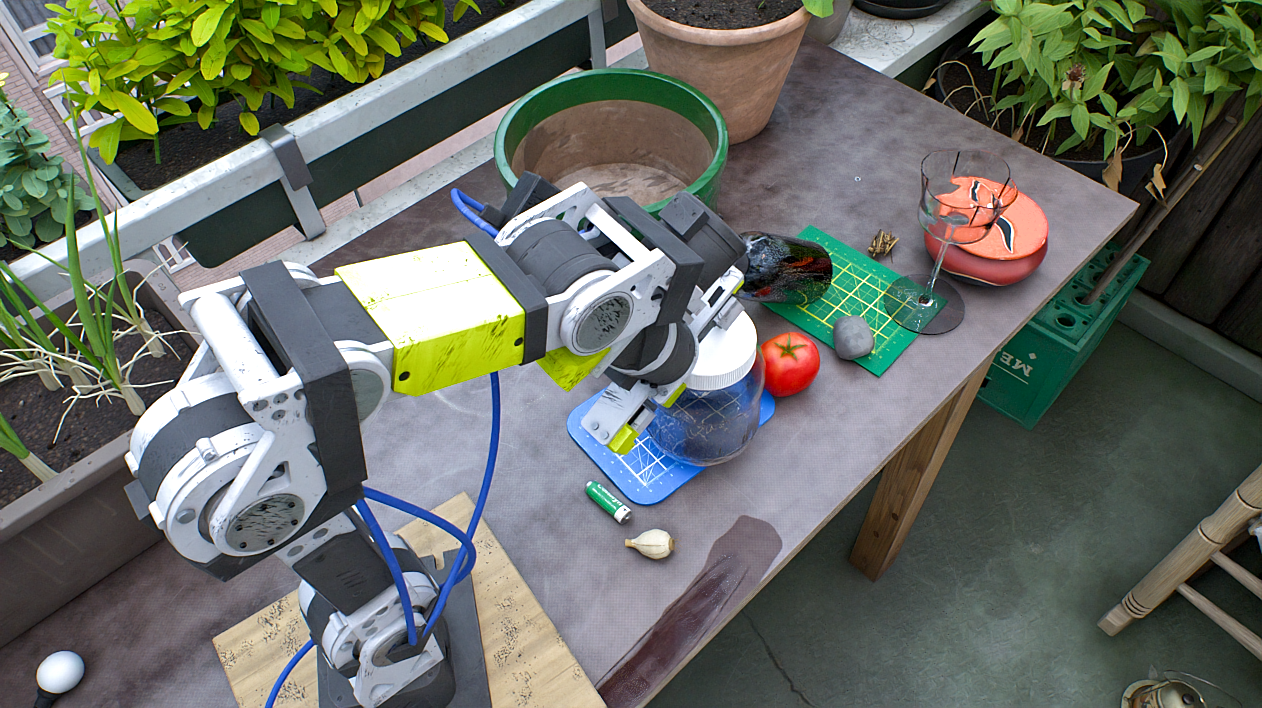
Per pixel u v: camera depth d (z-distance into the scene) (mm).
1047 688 1434
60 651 720
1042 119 1206
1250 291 1674
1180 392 1787
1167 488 1654
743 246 551
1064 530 1606
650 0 1014
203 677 704
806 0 934
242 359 371
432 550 753
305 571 467
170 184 918
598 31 1237
